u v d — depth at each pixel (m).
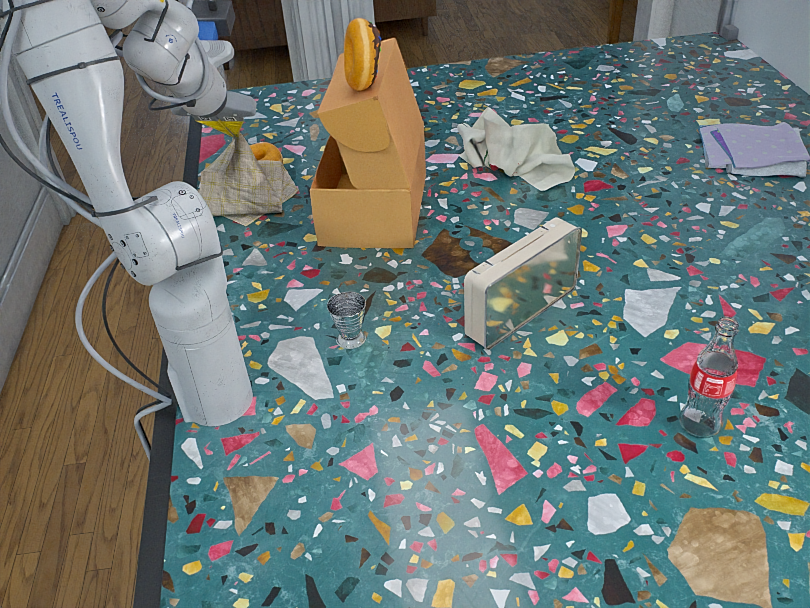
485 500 0.920
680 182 1.422
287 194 1.465
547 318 1.159
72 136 0.791
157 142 3.251
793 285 1.183
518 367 1.085
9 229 2.390
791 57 1.698
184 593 0.850
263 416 1.043
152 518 0.931
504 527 0.890
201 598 0.844
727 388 0.910
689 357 1.080
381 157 1.215
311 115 1.715
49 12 0.743
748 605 0.801
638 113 1.634
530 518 0.898
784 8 1.696
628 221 1.337
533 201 1.402
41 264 2.561
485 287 1.042
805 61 1.652
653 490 0.917
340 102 1.181
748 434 0.971
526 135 1.453
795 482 0.913
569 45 3.769
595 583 0.831
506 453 0.972
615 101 1.682
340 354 1.126
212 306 0.923
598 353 1.097
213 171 1.355
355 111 1.165
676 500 0.904
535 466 0.954
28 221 2.522
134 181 3.014
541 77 1.795
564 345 1.113
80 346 2.294
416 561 0.864
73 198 0.856
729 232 1.296
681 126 1.581
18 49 0.759
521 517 0.899
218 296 0.924
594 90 1.728
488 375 1.077
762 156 1.434
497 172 1.485
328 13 2.424
